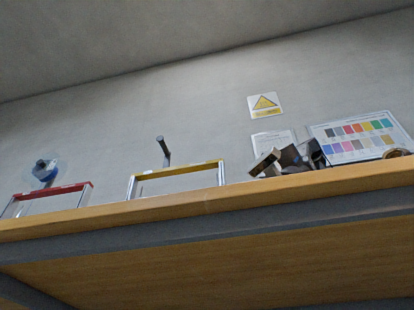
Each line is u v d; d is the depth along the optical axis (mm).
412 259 609
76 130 2127
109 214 457
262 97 1838
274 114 1684
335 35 2208
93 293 747
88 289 723
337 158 1327
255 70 2116
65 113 2377
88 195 1196
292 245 548
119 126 2017
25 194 1266
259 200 431
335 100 1645
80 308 850
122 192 1529
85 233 489
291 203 432
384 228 503
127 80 2543
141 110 2101
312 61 2014
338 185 405
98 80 2707
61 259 583
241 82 2041
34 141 2165
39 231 494
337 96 1667
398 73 1683
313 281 702
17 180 1850
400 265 633
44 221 481
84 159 1834
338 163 1303
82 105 2406
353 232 513
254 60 2232
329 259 602
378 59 1836
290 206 429
